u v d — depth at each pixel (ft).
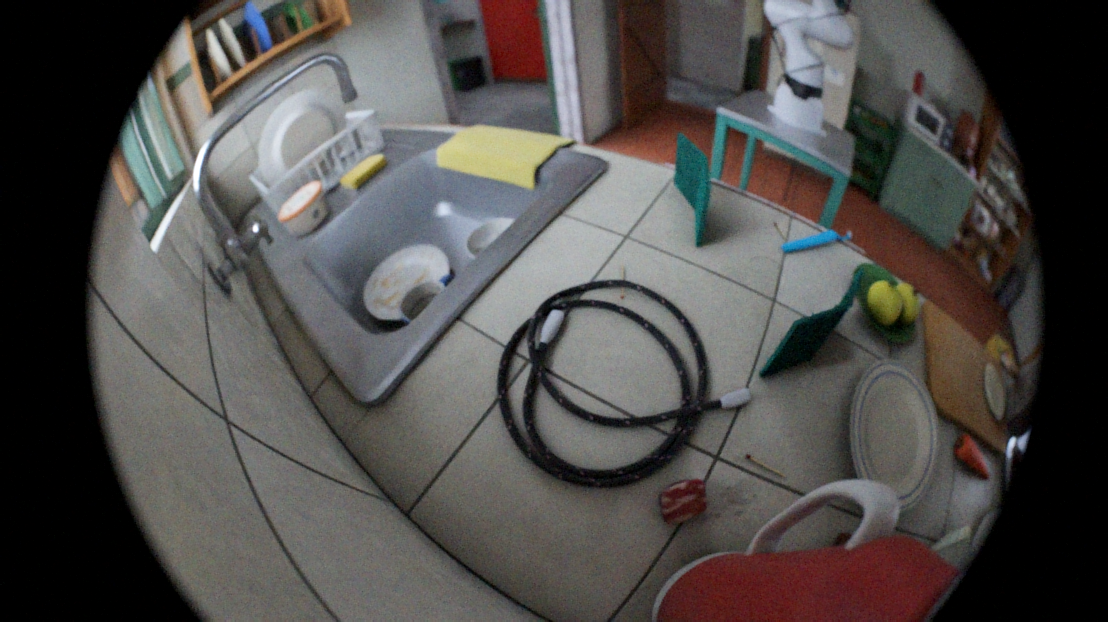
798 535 0.676
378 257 2.254
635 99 7.688
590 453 0.948
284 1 1.299
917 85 3.061
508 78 12.011
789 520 0.439
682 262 1.344
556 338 1.190
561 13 5.022
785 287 1.224
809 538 0.658
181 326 0.343
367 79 2.956
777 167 7.037
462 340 1.217
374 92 3.153
